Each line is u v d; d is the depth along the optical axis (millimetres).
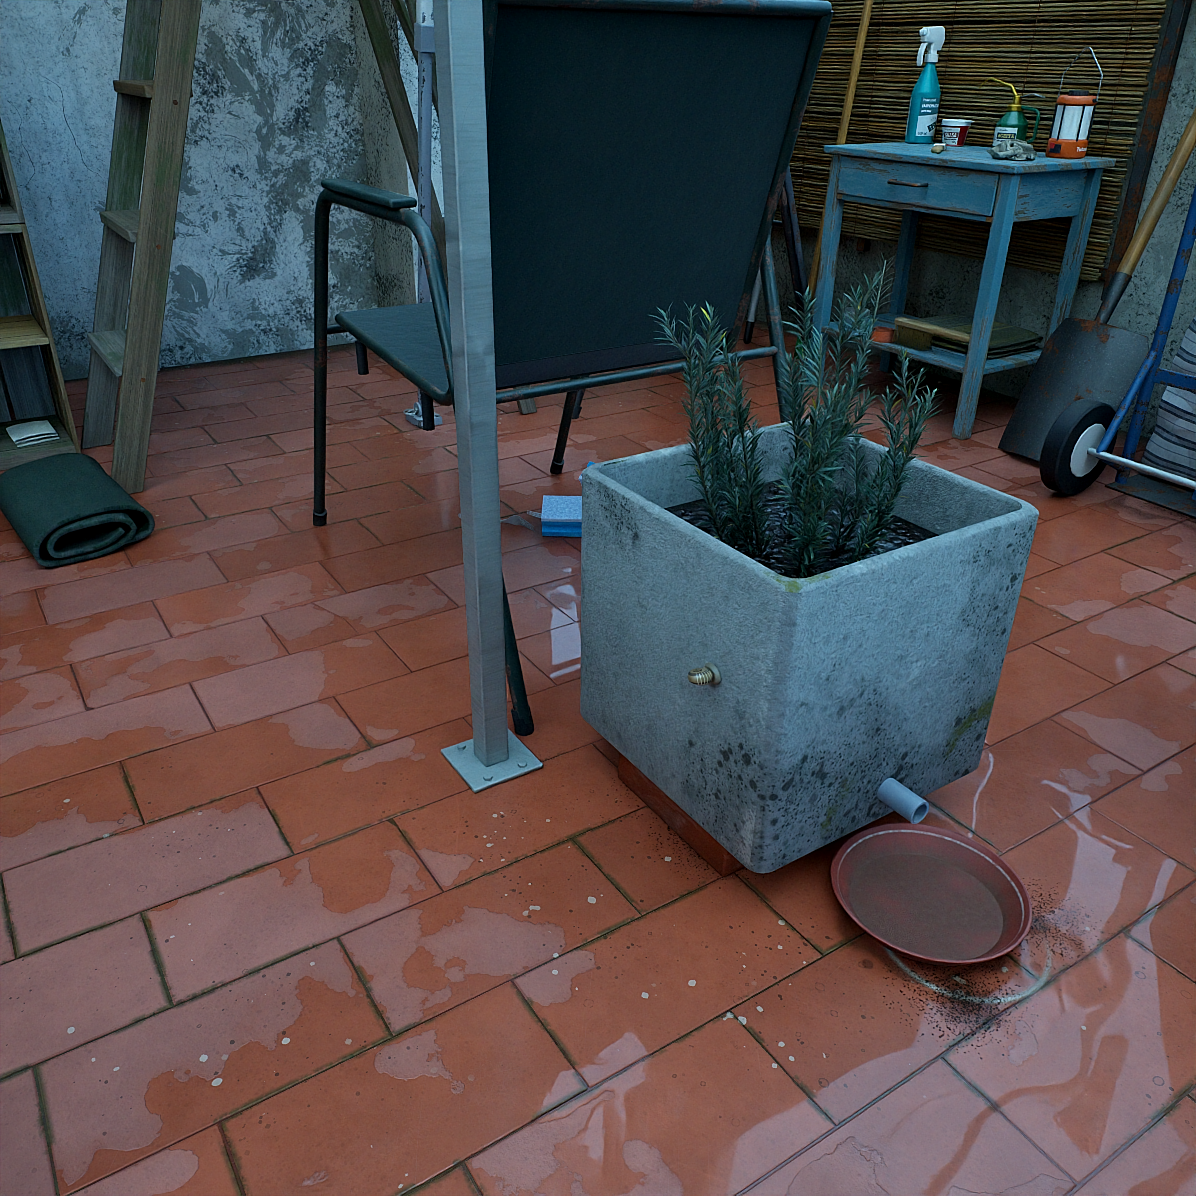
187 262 2867
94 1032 958
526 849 1186
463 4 911
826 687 978
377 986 1009
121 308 2263
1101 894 1133
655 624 1095
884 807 1133
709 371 1010
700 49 1237
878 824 1232
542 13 1105
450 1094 905
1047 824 1236
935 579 1004
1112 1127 886
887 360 2983
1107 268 2465
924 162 2349
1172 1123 890
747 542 1106
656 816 1240
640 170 1303
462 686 1488
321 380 1753
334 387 2798
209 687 1478
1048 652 1596
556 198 1263
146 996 995
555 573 1816
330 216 3029
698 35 1223
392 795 1269
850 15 2894
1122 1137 878
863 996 1006
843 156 2558
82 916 1085
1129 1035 970
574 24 1132
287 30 2769
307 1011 982
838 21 2935
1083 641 1627
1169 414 2161
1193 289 2329
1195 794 1290
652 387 2838
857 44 2770
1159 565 1876
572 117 1204
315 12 2788
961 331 2550
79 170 2638
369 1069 927
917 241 2907
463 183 978
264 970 1025
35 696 1452
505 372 1410
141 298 1976
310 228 3013
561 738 1379
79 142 2613
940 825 1232
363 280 3162
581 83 1182
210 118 2752
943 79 2696
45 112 2549
